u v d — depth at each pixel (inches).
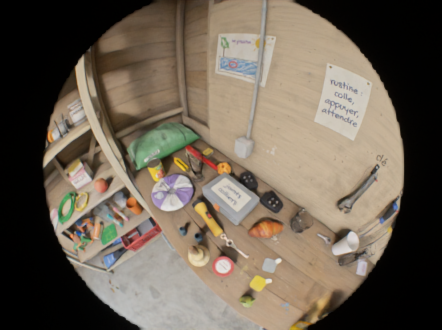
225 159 30.97
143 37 16.82
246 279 13.67
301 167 18.46
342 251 12.68
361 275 8.95
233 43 14.75
